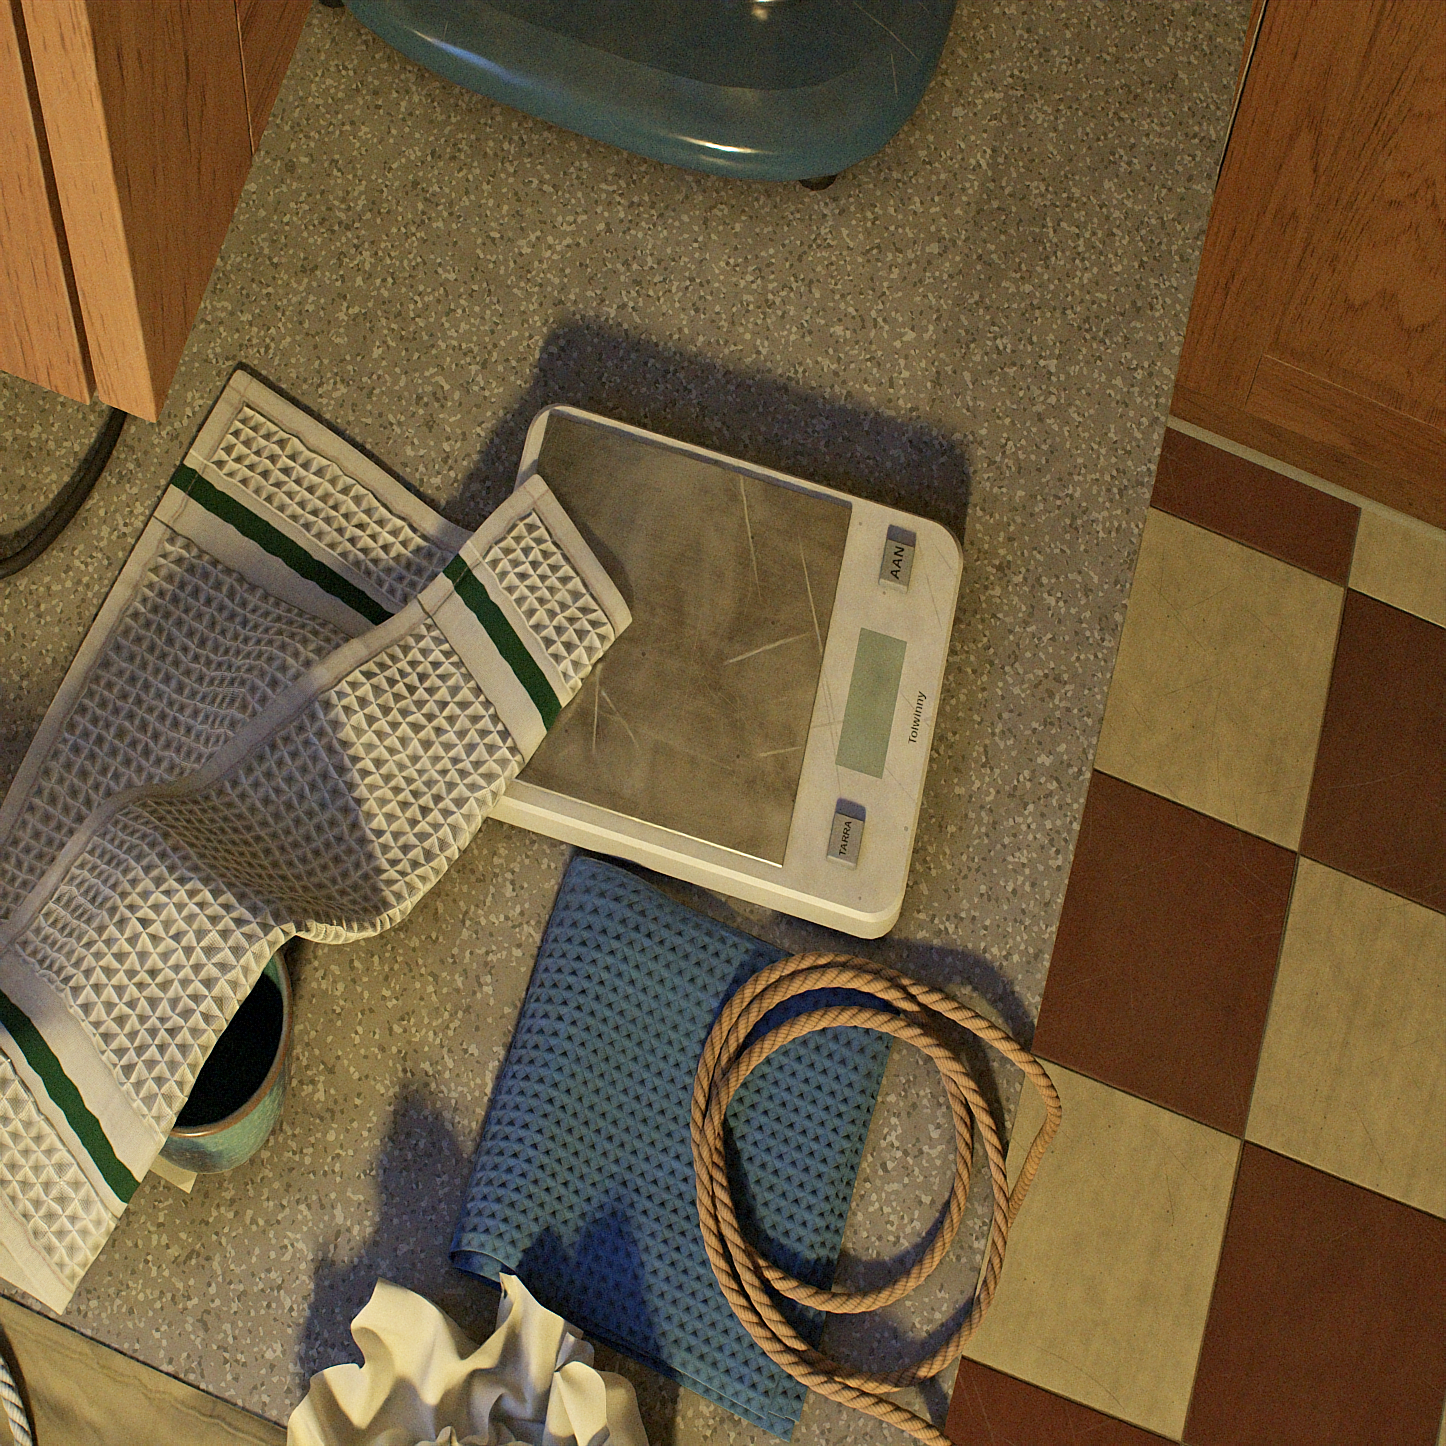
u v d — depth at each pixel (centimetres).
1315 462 239.3
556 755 125.9
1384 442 222.3
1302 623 237.2
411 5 138.3
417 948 125.2
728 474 131.2
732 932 125.9
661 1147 122.3
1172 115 142.8
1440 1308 217.6
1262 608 237.4
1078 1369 214.4
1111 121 142.4
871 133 138.2
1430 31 187.3
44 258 70.2
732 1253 119.5
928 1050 123.8
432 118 139.9
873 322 137.5
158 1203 120.5
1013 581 133.2
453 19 138.0
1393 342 213.0
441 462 133.4
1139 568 237.9
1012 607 132.8
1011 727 130.7
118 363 73.3
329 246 137.0
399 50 139.5
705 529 130.1
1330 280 210.9
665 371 135.8
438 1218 121.2
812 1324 120.3
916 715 127.9
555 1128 121.1
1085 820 229.8
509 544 128.8
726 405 135.4
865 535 130.8
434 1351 115.3
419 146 139.3
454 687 126.6
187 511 131.5
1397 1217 220.0
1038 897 127.9
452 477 133.2
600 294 137.0
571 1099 121.6
